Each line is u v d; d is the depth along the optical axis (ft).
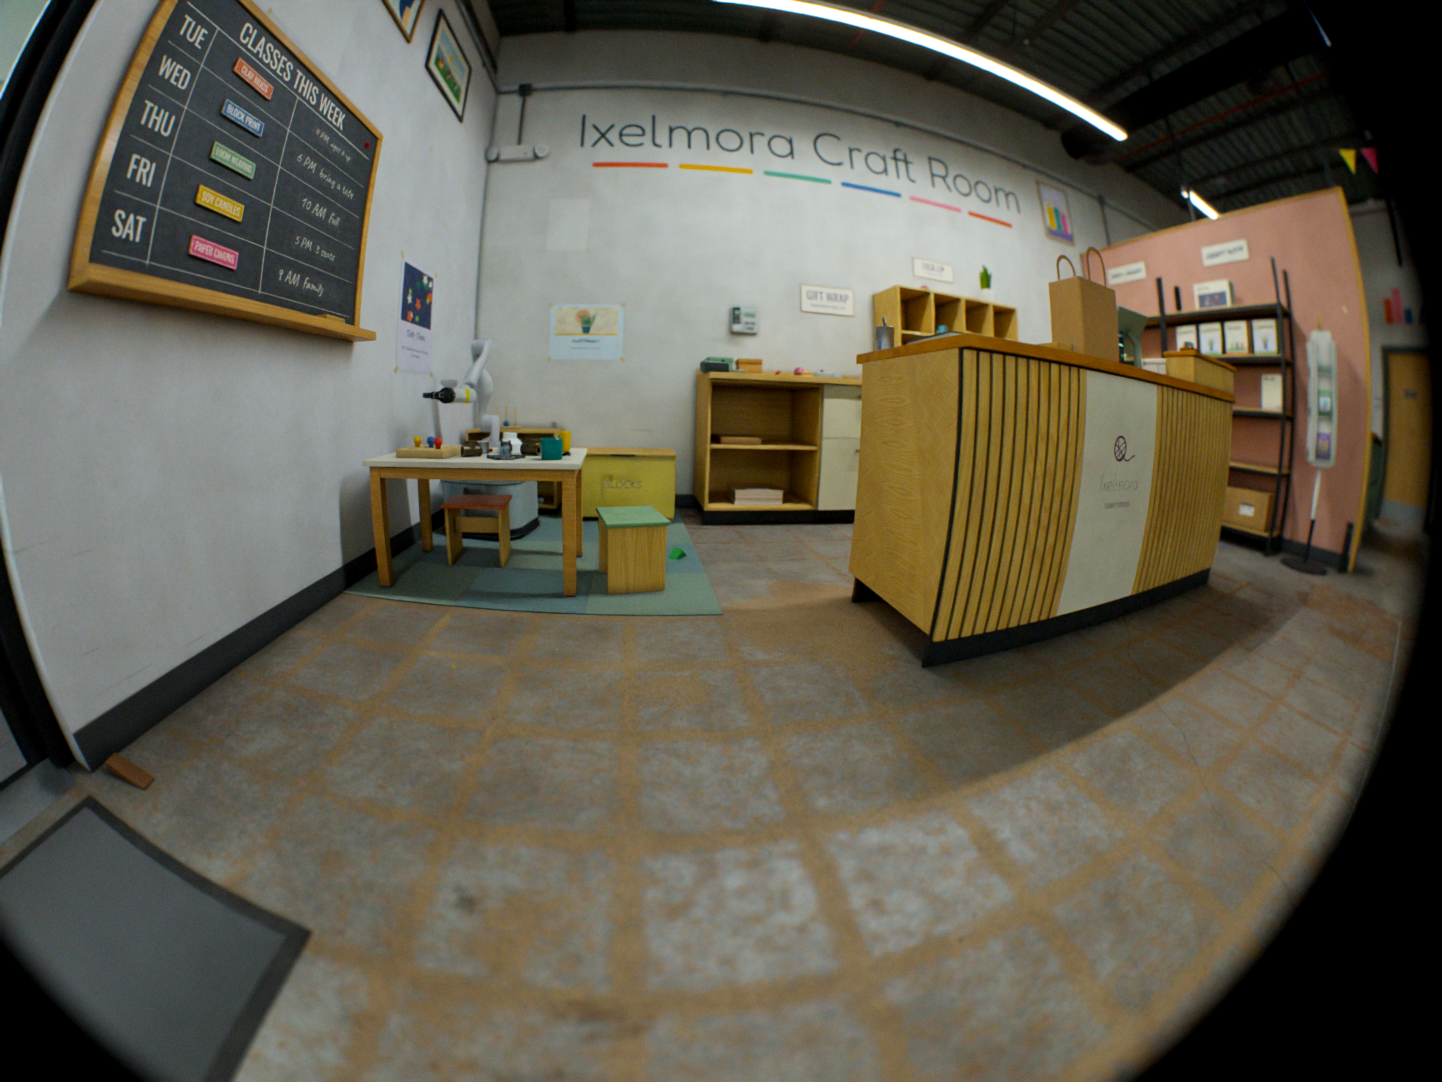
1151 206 10.035
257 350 3.559
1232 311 4.471
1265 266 3.543
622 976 1.183
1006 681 3.122
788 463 10.618
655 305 10.260
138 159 1.665
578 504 7.015
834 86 9.897
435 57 5.980
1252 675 1.587
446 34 6.107
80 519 1.643
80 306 1.543
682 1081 0.652
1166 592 3.663
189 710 2.281
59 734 1.148
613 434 10.545
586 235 10.075
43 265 1.164
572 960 1.256
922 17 7.344
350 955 1.024
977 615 3.548
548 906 1.559
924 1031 0.646
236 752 2.078
